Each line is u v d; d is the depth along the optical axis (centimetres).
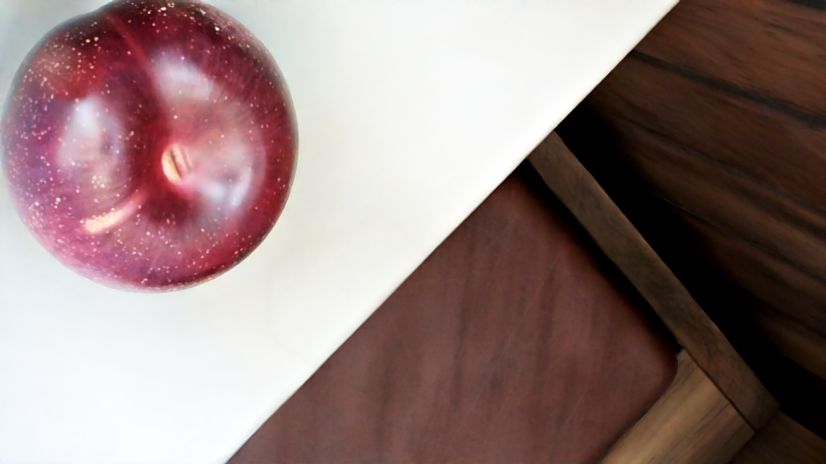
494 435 74.4
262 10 35.5
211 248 31.7
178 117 30.9
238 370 37.7
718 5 50.8
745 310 83.4
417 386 72.0
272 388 38.2
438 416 72.9
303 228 37.3
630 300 76.2
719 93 58.0
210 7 32.0
